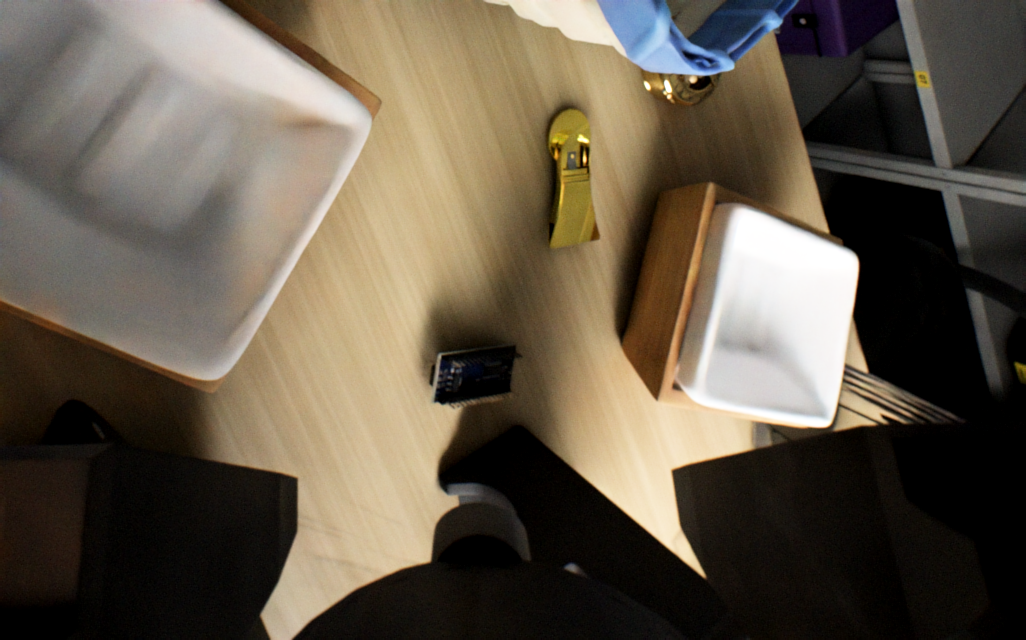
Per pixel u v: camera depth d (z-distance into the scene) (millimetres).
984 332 1514
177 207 193
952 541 68
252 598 118
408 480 257
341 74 209
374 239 253
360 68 252
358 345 248
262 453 229
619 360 318
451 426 268
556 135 297
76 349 201
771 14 191
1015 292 1311
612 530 227
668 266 303
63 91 178
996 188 1375
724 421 356
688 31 199
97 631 82
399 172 259
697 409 291
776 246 322
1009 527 67
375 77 255
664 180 337
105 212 185
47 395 197
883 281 1259
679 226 306
